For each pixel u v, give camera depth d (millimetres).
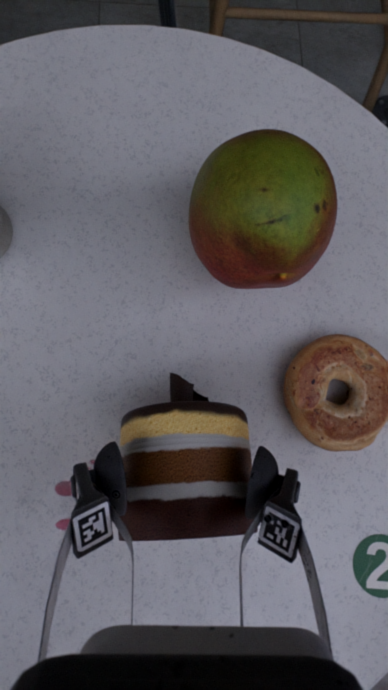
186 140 381
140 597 306
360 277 369
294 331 354
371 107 1170
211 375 341
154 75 391
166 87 389
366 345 328
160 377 338
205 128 385
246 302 356
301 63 1297
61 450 321
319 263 368
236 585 313
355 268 370
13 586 301
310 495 330
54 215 357
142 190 368
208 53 400
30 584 302
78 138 372
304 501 328
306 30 1321
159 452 244
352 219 379
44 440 321
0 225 329
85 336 339
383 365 327
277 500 210
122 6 1282
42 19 1250
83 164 368
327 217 248
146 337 343
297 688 58
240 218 244
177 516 230
